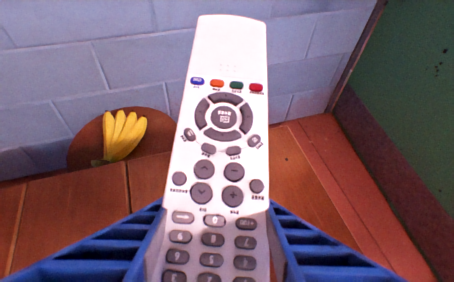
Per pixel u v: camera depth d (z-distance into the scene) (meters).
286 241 0.097
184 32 0.869
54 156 1.124
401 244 1.035
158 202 0.127
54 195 0.322
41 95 0.890
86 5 0.723
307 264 0.094
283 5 0.899
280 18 0.938
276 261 0.098
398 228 1.075
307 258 0.093
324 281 0.082
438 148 0.881
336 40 1.092
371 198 1.156
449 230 0.881
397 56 0.994
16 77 0.819
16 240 0.291
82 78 0.886
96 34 0.790
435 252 0.943
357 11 1.011
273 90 1.213
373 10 1.033
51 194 0.323
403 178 1.036
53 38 0.763
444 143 0.859
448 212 0.877
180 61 0.949
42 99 0.902
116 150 0.681
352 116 1.298
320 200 0.330
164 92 1.035
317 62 1.158
